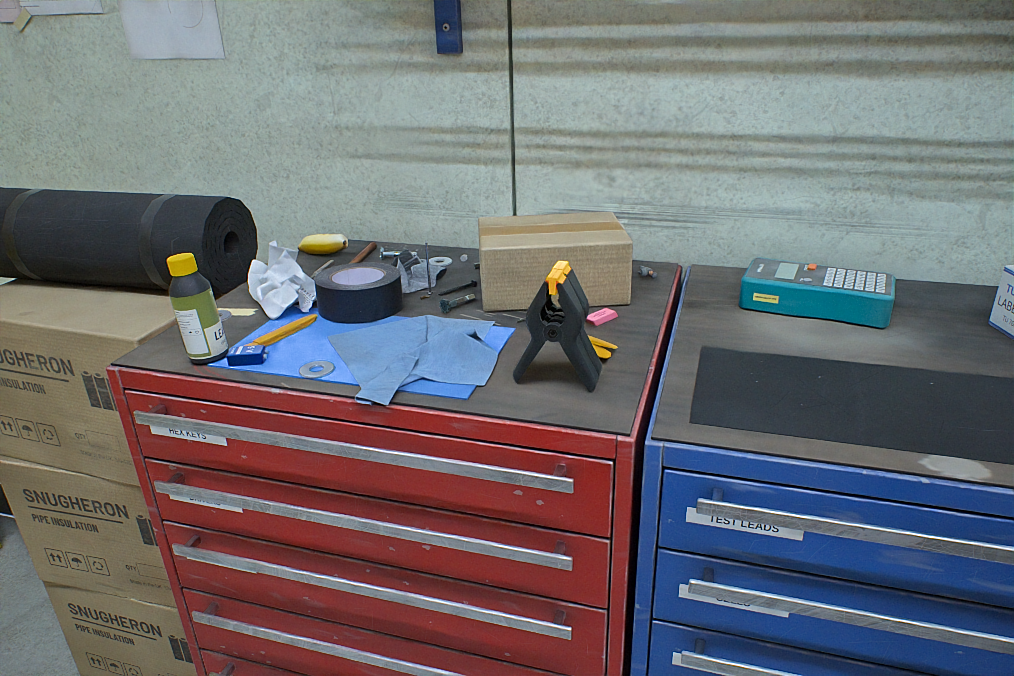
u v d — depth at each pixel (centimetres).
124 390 99.2
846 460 74.0
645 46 114.3
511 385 89.7
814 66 108.8
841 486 74.1
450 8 118.4
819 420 80.6
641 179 123.2
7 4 144.1
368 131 133.8
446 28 119.6
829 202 116.2
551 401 86.0
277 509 95.5
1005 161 106.9
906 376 88.8
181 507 105.6
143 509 134.6
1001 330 98.9
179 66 139.3
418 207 137.4
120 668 160.0
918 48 104.1
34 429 133.9
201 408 95.9
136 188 154.4
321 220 144.7
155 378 96.0
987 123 105.6
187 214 123.8
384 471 91.3
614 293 109.5
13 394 131.5
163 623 147.6
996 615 75.3
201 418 96.7
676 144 119.2
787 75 110.3
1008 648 73.1
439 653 102.9
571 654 95.4
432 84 126.7
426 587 98.0
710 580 81.5
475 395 87.7
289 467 95.8
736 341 98.8
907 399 84.1
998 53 101.7
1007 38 100.7
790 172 116.0
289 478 96.7
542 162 126.8
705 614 86.2
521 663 98.9
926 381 87.6
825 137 112.4
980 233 111.9
